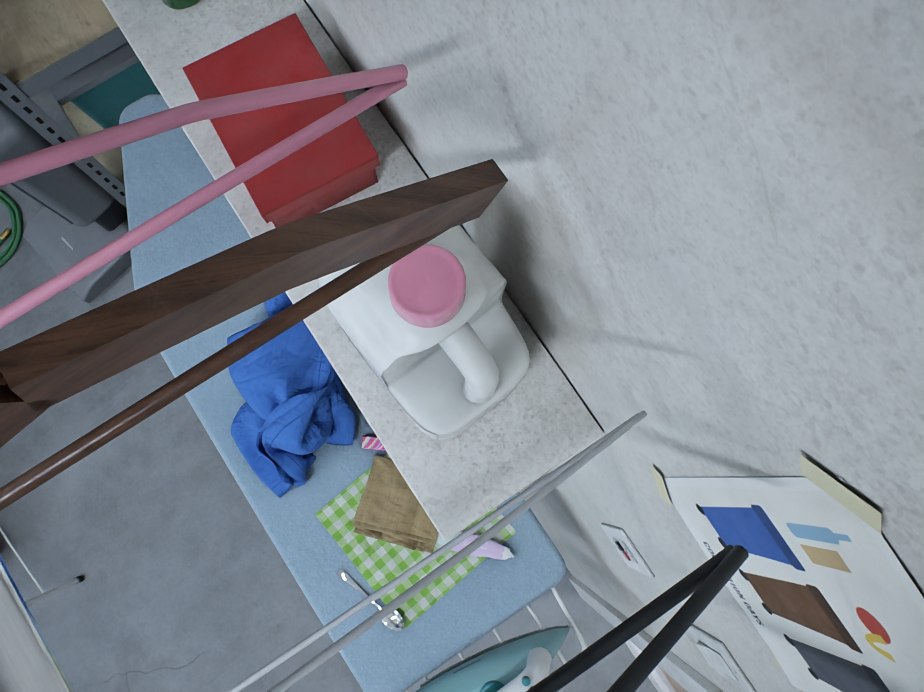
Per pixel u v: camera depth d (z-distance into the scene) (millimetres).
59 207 1740
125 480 1974
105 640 1895
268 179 617
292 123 627
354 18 593
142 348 263
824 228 225
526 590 1099
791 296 263
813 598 415
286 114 629
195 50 708
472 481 635
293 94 324
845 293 234
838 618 398
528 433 644
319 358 1058
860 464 286
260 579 1933
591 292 462
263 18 716
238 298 276
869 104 181
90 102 1396
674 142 274
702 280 318
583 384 620
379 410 645
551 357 658
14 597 157
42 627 1897
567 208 414
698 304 335
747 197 252
